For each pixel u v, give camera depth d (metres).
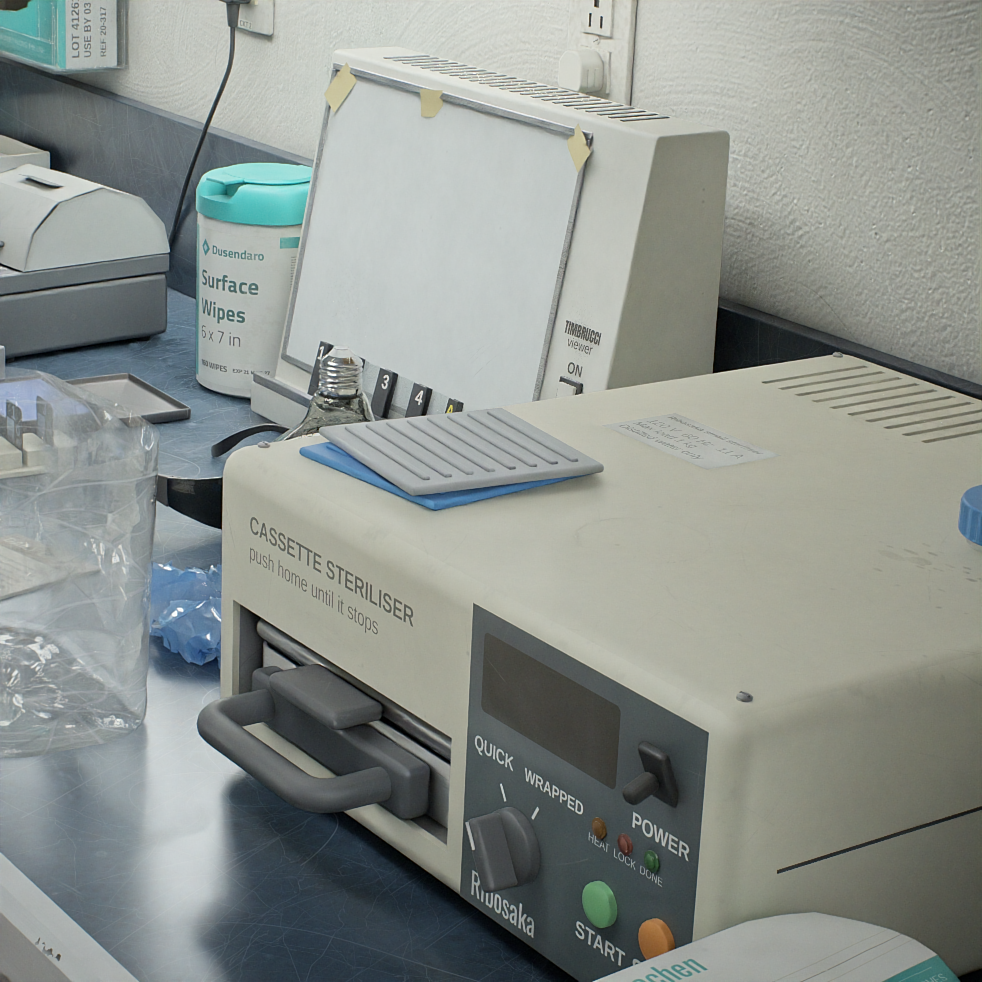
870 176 1.485
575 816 1.000
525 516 1.126
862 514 1.151
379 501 1.137
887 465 1.227
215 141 2.105
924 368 1.463
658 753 0.934
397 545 1.092
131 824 1.179
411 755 1.113
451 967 1.061
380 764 1.111
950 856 1.007
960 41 1.408
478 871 1.027
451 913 1.108
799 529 1.126
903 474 1.214
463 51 1.816
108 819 1.183
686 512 1.142
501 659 1.028
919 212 1.455
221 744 1.143
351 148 1.762
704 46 1.592
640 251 1.513
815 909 0.966
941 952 1.022
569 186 1.562
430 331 1.678
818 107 1.513
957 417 1.317
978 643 0.999
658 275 1.527
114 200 1.971
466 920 1.103
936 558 1.096
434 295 1.676
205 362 1.891
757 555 1.089
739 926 0.911
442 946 1.079
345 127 1.769
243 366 1.871
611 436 1.254
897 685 0.964
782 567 1.075
